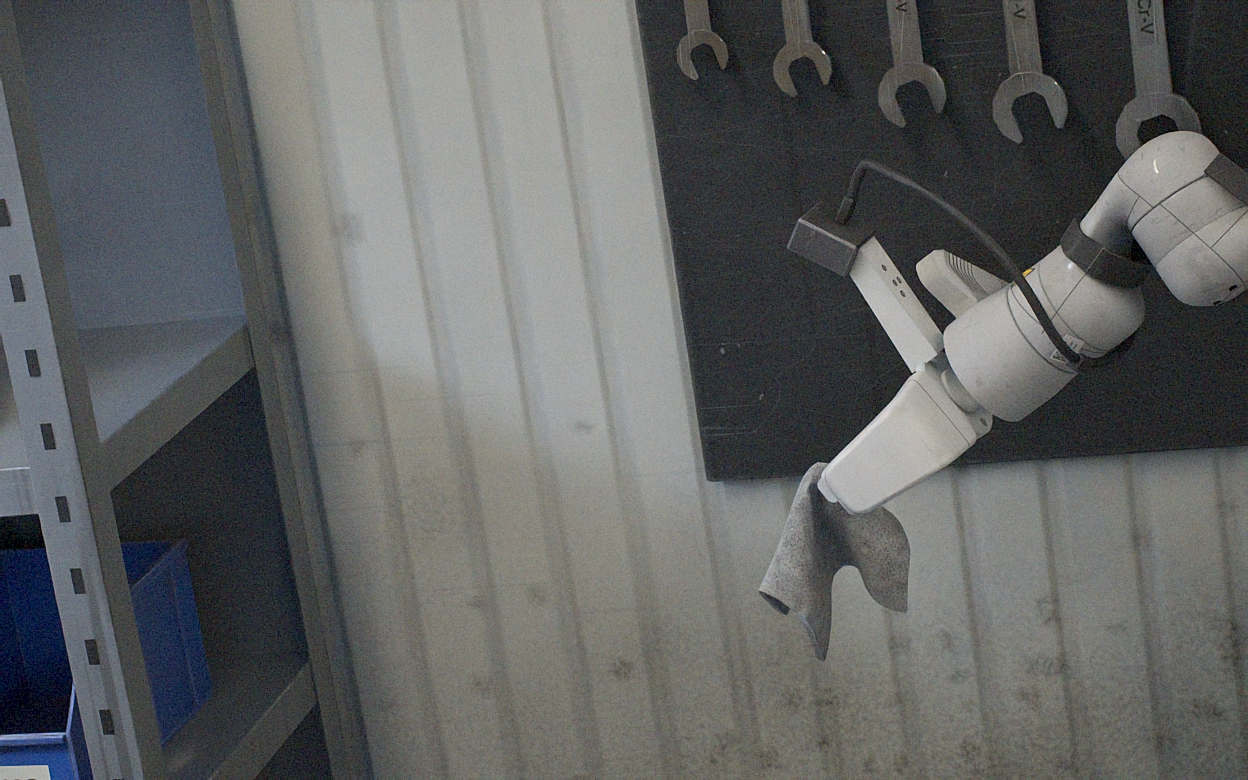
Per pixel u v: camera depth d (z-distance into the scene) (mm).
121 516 2499
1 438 2185
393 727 2541
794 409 2372
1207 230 1918
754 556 2428
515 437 2445
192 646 2399
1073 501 2357
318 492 2496
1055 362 1989
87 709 2147
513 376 2430
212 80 2364
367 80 2388
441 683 2520
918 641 2418
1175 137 1941
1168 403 2306
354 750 2555
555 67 2351
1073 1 2237
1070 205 2280
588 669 2487
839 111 2299
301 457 2491
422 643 2514
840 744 2457
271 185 2430
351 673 2536
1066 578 2376
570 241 2388
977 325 2007
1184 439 2311
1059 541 2369
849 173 2310
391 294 2434
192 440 2465
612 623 2471
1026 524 2371
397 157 2400
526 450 2446
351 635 2526
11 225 2056
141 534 2499
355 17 2376
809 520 2096
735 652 2455
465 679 2514
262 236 2444
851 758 2458
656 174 2358
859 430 2366
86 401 2112
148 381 2275
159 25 2372
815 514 2112
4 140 2039
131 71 2388
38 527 2519
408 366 2448
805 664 2444
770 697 2459
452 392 2446
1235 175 1921
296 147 2416
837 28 2281
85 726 2152
